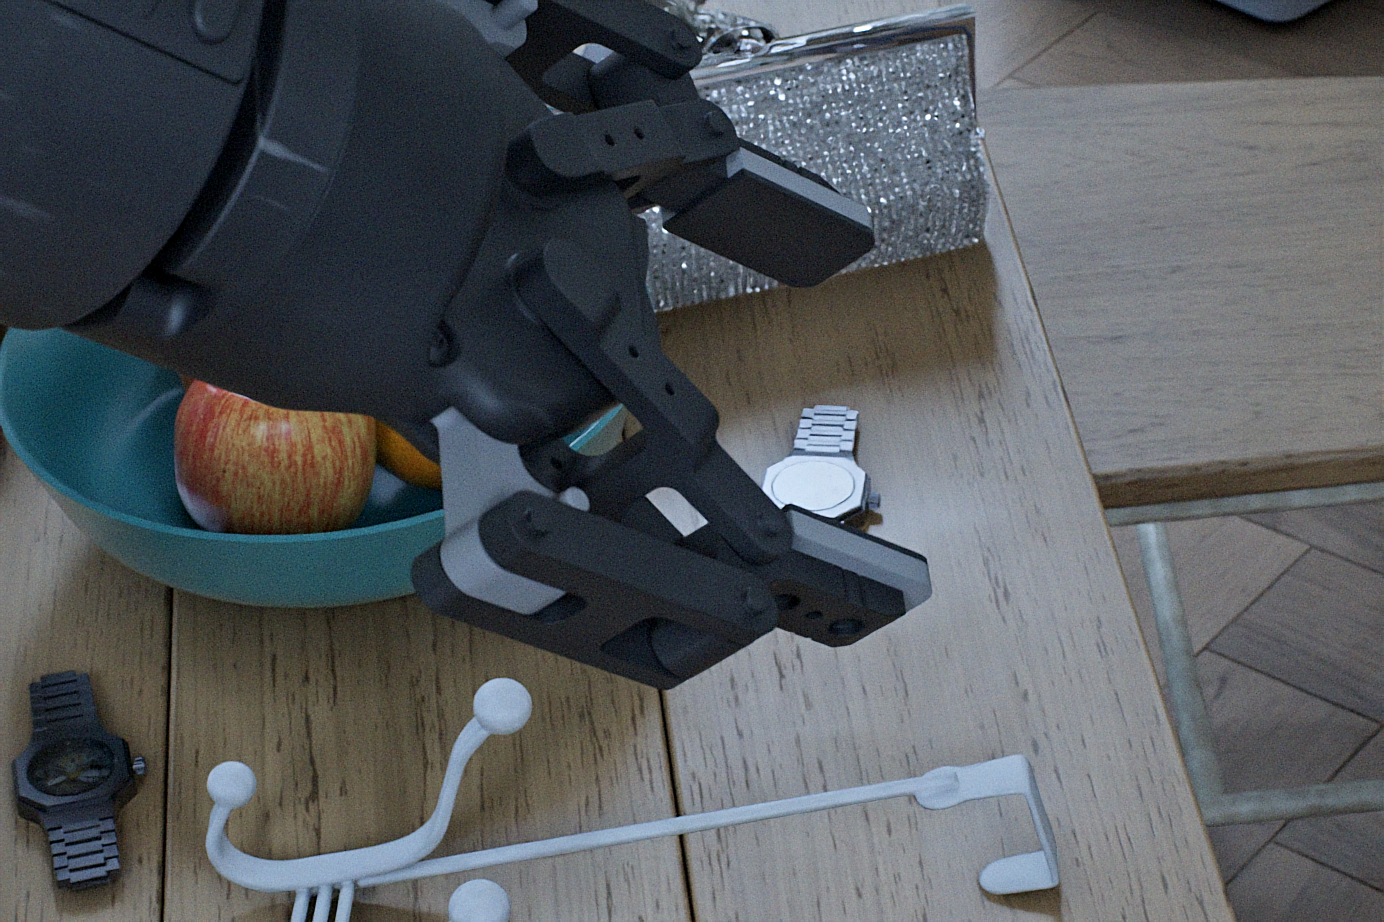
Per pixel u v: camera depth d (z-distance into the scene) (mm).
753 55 1448
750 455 1407
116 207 520
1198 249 2025
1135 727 1262
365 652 1322
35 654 1332
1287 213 2050
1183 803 1229
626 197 640
